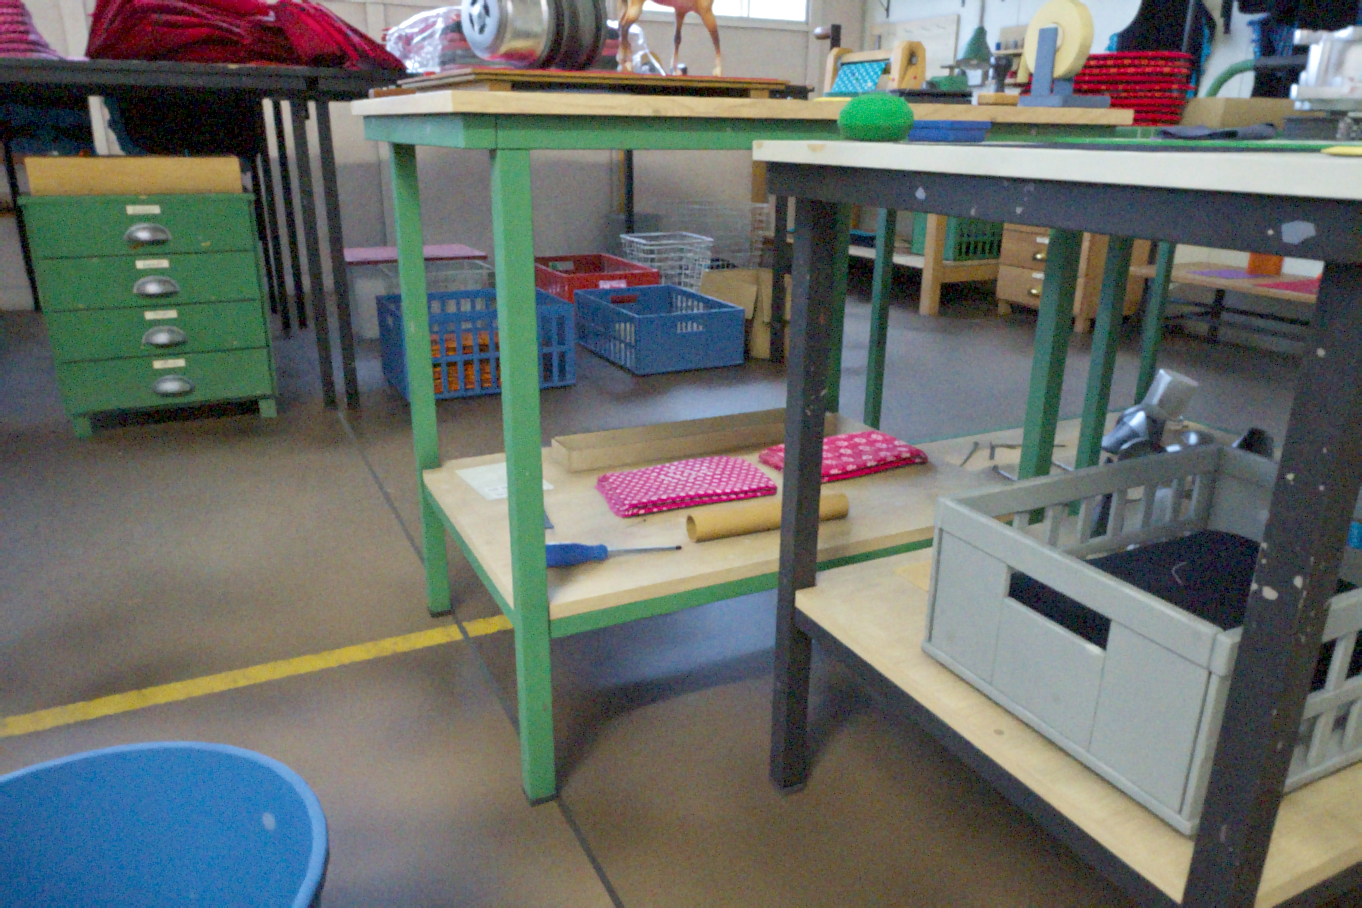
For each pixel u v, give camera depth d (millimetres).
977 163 690
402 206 1390
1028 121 1177
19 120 3376
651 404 2860
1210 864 648
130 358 2464
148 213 2384
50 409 2734
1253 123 1473
